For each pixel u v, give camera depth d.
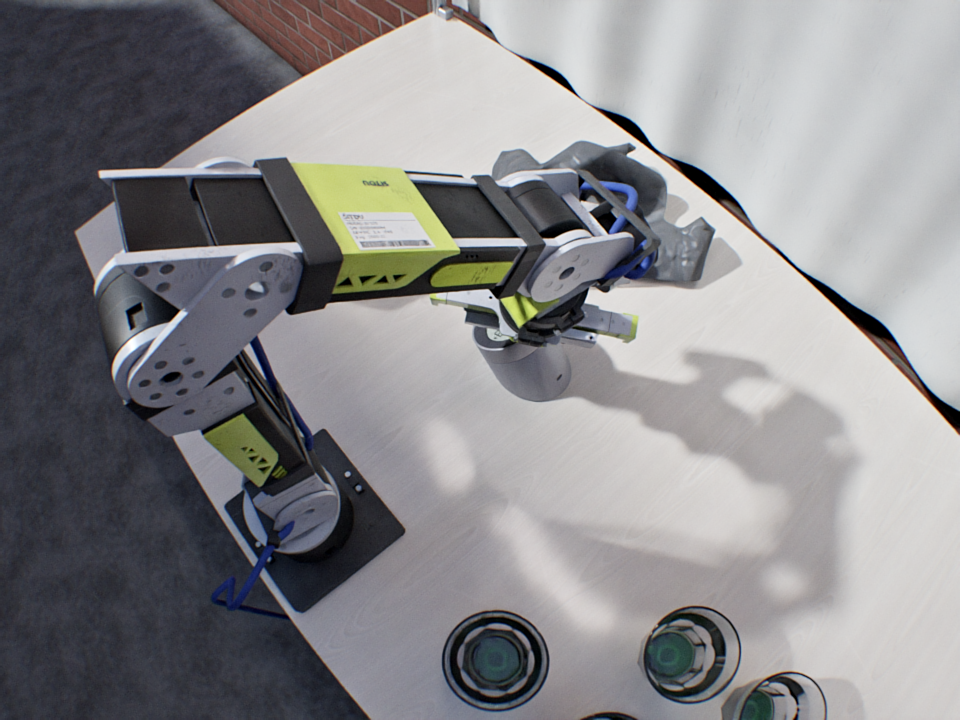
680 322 0.737
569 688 0.558
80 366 1.513
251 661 1.201
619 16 0.742
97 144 1.912
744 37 0.629
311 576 0.591
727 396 0.695
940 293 0.623
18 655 1.159
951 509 0.624
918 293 0.656
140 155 1.868
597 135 0.872
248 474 0.389
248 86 2.000
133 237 0.217
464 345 0.722
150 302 0.256
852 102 0.558
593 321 0.561
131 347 0.246
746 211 0.811
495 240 0.347
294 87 0.928
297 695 1.172
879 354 0.719
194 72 2.062
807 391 0.697
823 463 0.657
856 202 0.635
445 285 0.339
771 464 0.658
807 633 0.572
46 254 1.692
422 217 0.322
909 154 0.539
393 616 0.589
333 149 0.861
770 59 0.622
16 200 1.810
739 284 0.761
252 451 0.371
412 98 0.908
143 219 0.225
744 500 0.641
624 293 0.754
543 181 0.415
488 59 0.951
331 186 0.300
